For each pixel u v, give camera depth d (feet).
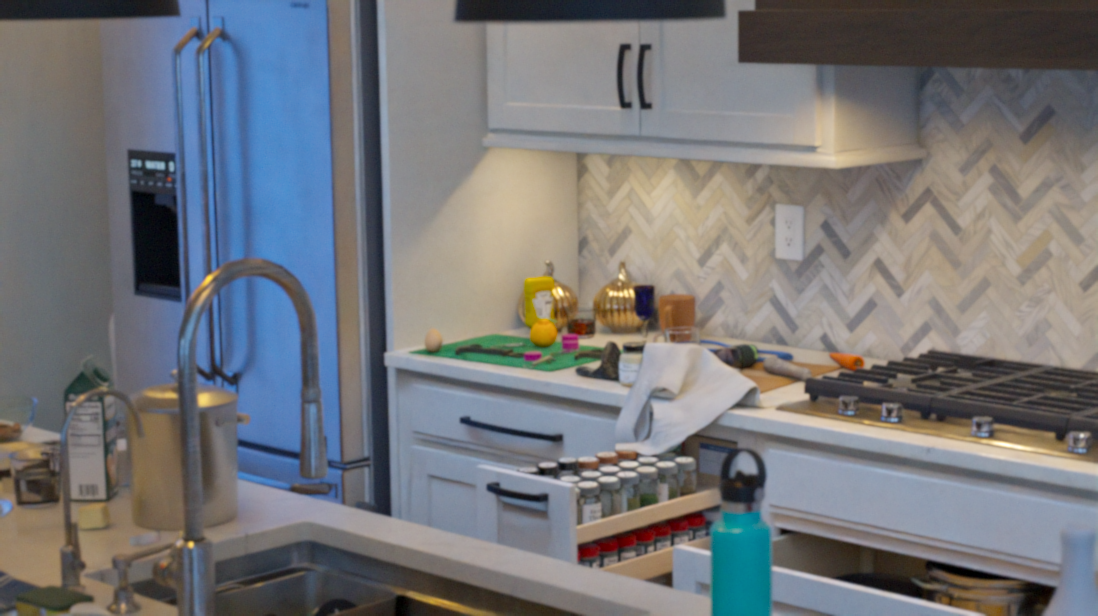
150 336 17.629
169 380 17.511
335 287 15.838
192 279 17.110
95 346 19.297
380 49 15.774
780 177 15.815
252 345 16.649
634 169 16.846
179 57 16.536
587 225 17.288
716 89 14.827
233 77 16.404
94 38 18.971
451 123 16.273
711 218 16.340
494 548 10.437
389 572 10.650
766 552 8.147
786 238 15.829
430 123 16.120
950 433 12.756
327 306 15.929
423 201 16.148
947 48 12.425
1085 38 11.780
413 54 15.931
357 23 15.725
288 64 15.908
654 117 15.228
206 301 8.925
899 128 14.764
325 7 15.524
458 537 10.653
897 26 12.654
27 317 18.765
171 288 17.380
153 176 17.311
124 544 10.621
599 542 13.171
